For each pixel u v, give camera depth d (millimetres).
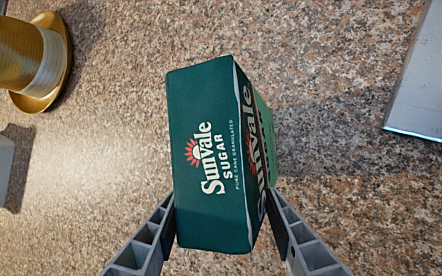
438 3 175
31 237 452
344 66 212
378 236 194
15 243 480
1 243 509
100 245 356
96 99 379
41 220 438
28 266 452
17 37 354
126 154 339
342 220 206
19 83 391
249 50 256
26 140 480
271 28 246
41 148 451
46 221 430
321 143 218
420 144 184
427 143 182
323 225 213
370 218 197
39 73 393
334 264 60
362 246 199
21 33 360
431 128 173
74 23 419
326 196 213
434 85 174
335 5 218
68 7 431
